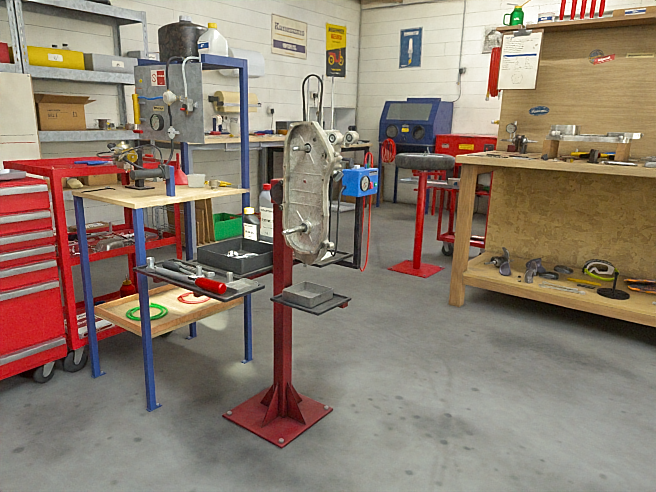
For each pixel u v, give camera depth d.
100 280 3.371
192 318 2.038
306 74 5.843
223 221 4.473
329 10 5.969
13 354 1.915
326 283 3.414
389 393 2.083
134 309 2.103
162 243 2.378
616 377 2.263
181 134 1.969
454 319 2.859
